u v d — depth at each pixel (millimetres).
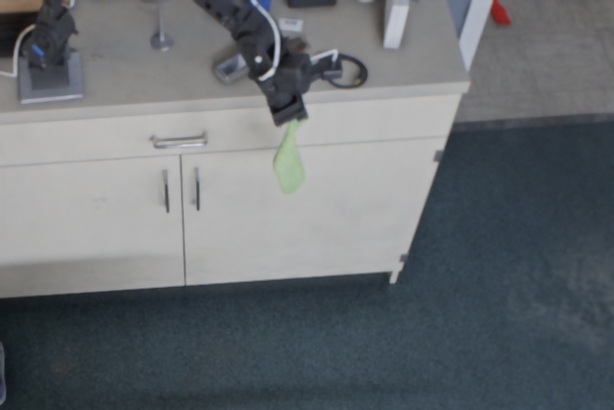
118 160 2278
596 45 3400
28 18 2225
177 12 2250
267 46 1693
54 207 2428
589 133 3198
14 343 2848
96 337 2852
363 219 2571
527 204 3057
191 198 2433
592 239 2984
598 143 3176
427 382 2750
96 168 2299
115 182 2353
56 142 2204
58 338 2853
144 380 2776
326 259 2740
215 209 2483
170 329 2859
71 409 2735
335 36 2198
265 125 2201
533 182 3101
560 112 3247
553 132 3204
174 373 2785
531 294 2889
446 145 3188
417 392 2734
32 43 2010
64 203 2415
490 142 3189
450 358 2787
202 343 2832
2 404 2748
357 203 2503
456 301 2883
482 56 3387
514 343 2806
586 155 3151
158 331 2857
